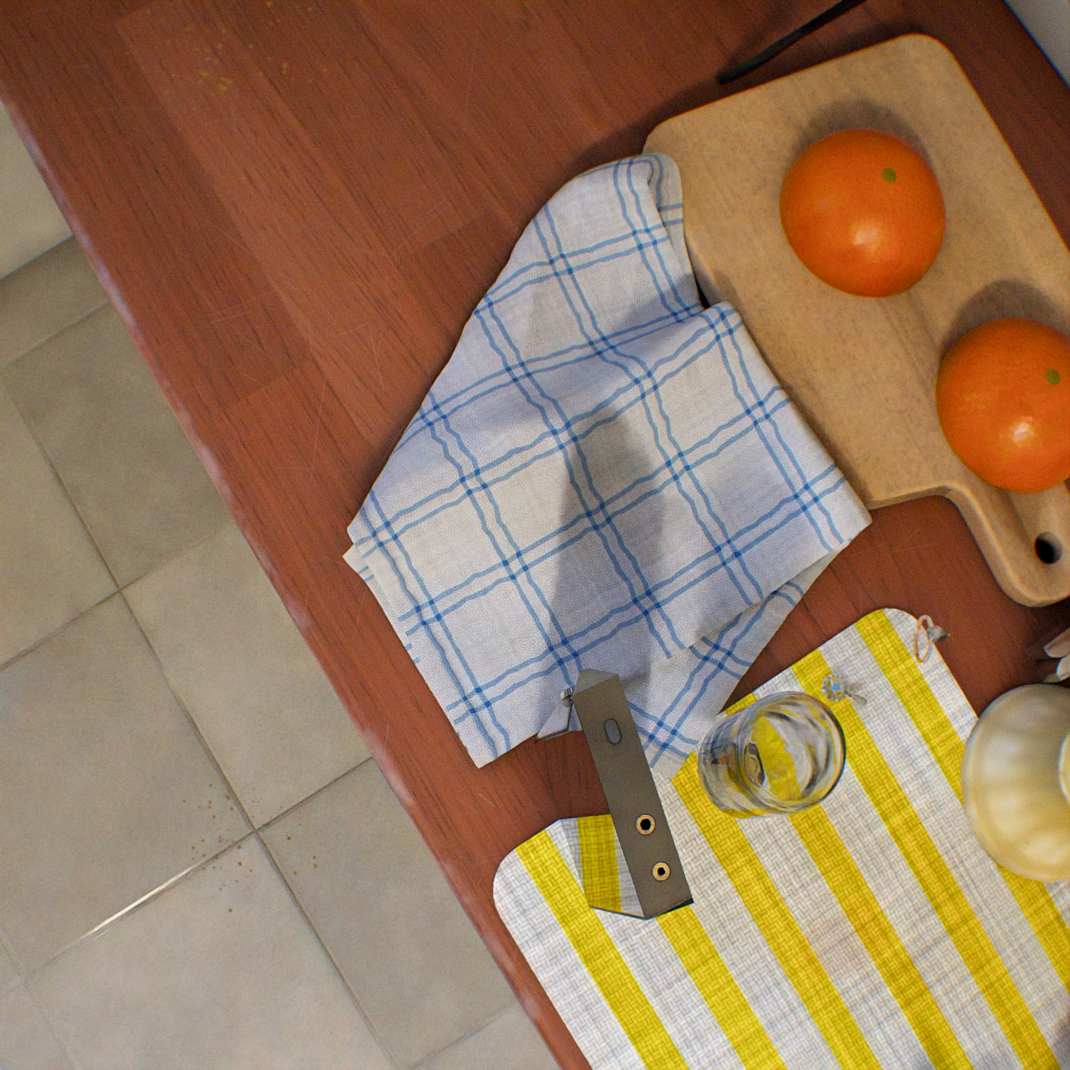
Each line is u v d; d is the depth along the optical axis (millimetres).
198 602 1426
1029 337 516
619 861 402
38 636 1408
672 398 524
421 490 503
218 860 1392
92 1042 1357
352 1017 1382
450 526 514
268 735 1413
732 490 536
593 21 572
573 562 531
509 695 525
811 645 541
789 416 523
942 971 526
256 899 1390
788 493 527
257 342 540
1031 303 552
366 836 1407
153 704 1408
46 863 1377
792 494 526
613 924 519
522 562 527
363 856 1404
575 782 444
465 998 1393
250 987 1378
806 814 530
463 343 535
